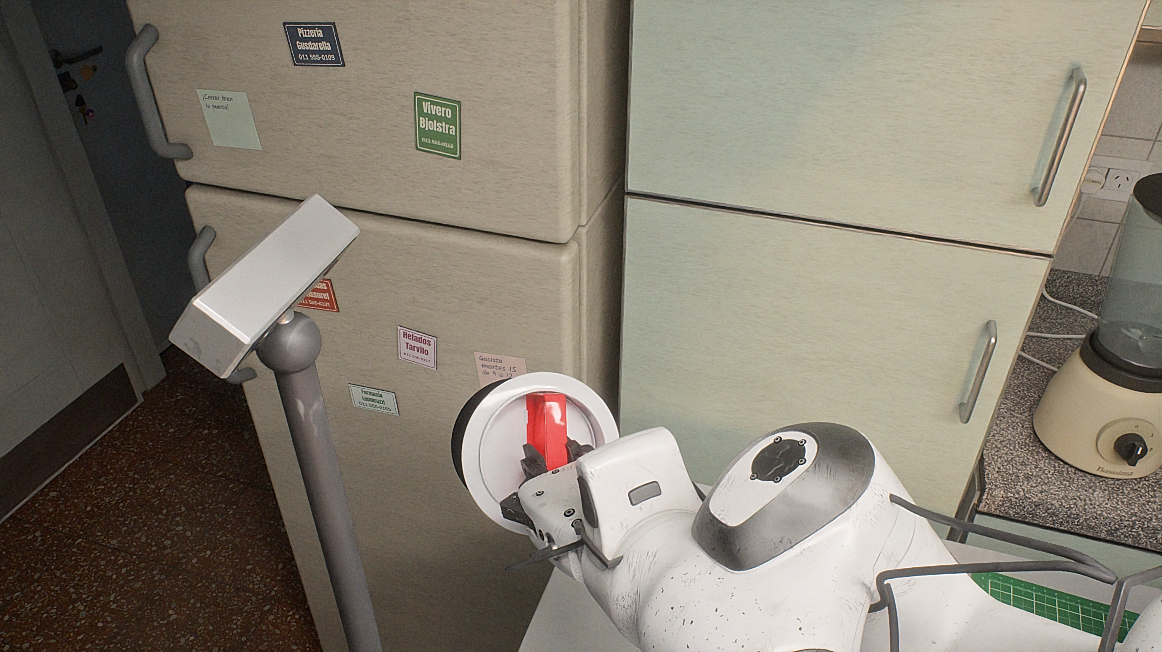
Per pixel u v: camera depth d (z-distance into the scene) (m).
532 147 0.964
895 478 0.470
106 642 1.975
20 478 2.286
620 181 1.204
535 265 1.056
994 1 0.817
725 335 1.136
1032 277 0.956
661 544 0.498
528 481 0.653
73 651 1.956
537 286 1.073
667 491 0.526
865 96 0.905
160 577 2.125
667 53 0.949
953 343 1.033
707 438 1.248
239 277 0.321
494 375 1.185
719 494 0.476
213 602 2.064
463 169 1.011
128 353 2.628
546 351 1.129
